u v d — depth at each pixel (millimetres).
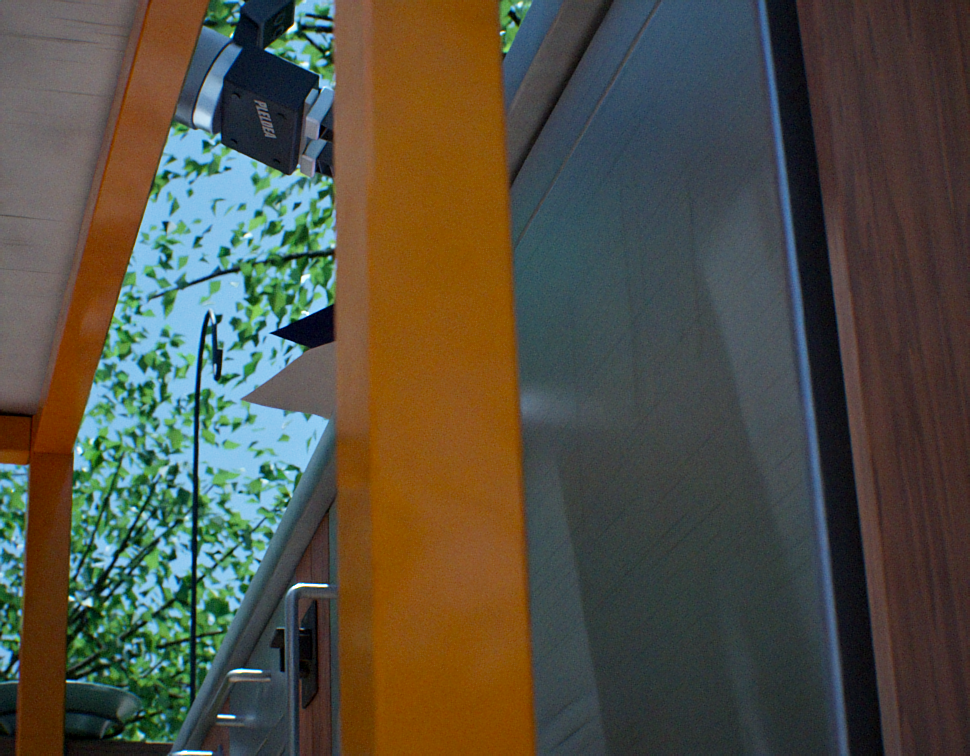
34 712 1553
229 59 1461
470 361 466
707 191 849
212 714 2119
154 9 1047
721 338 822
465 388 463
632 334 937
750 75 808
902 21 763
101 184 1223
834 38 751
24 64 1154
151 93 1126
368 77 490
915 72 754
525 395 1117
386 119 486
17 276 1413
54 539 1614
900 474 681
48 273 1410
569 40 1066
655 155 921
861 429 691
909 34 761
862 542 719
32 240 1362
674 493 866
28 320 1482
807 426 735
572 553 1009
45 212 1325
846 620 705
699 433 841
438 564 443
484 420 461
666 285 894
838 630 703
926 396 696
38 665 1569
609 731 931
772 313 770
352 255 486
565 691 1004
